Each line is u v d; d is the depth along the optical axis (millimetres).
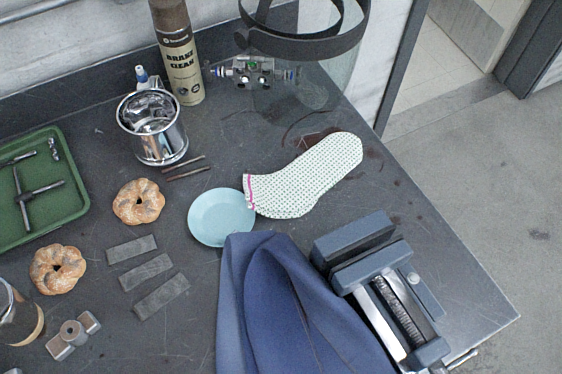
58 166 807
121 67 847
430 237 745
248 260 694
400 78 1404
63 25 737
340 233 639
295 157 829
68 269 678
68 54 787
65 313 671
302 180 785
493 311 680
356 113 888
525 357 1473
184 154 830
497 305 685
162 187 791
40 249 698
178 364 635
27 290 688
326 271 683
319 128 867
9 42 711
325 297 619
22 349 640
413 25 1196
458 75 2171
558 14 1719
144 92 758
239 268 686
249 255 696
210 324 665
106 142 842
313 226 753
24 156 809
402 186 798
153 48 848
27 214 755
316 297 632
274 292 676
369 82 1343
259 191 768
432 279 707
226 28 894
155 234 742
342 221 759
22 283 694
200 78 853
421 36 2318
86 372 626
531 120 2027
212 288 694
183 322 667
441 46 2280
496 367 1457
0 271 704
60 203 767
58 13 715
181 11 707
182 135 775
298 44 654
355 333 611
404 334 651
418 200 783
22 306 597
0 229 739
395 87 1418
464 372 1450
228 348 641
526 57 1951
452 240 743
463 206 1782
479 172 1870
